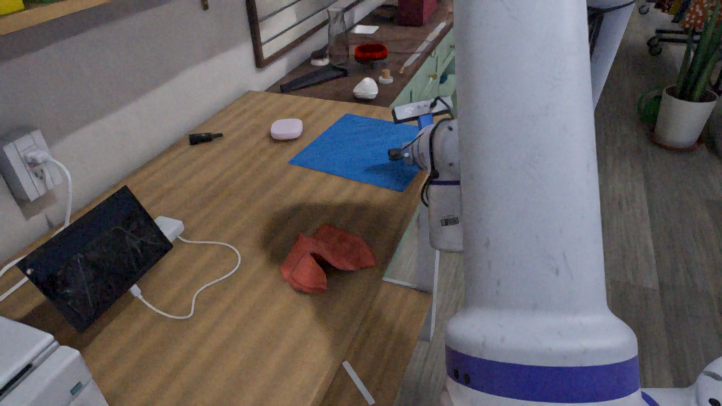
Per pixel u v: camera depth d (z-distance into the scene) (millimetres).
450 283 2083
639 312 1910
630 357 373
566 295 379
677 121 2820
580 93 403
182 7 1276
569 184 389
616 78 3833
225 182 1147
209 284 865
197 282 874
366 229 977
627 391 366
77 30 1011
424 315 1611
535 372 359
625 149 2935
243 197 1091
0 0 650
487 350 379
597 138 3061
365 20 2390
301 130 1314
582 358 356
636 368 381
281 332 772
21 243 980
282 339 761
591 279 388
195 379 709
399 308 1640
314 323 784
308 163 1198
